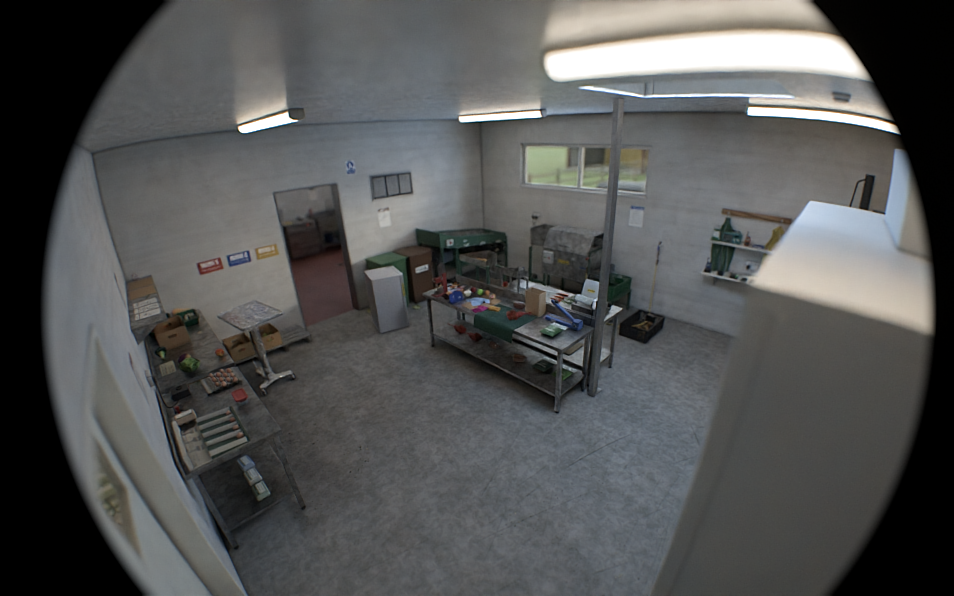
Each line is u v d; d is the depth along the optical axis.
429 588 2.422
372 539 2.759
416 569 2.546
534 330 3.988
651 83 2.870
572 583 2.421
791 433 1.070
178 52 0.800
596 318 3.910
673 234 5.454
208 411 2.822
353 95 2.246
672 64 0.965
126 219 3.899
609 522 2.831
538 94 2.750
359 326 5.980
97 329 1.455
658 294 5.912
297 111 2.693
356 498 3.102
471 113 5.150
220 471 3.045
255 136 4.678
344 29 0.853
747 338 1.091
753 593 1.307
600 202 6.098
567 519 2.878
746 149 4.439
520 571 2.518
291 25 0.770
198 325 4.232
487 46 1.143
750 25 0.791
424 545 2.716
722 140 4.598
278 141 4.900
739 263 4.940
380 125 5.877
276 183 5.042
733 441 1.214
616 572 2.468
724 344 5.117
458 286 5.199
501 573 2.510
